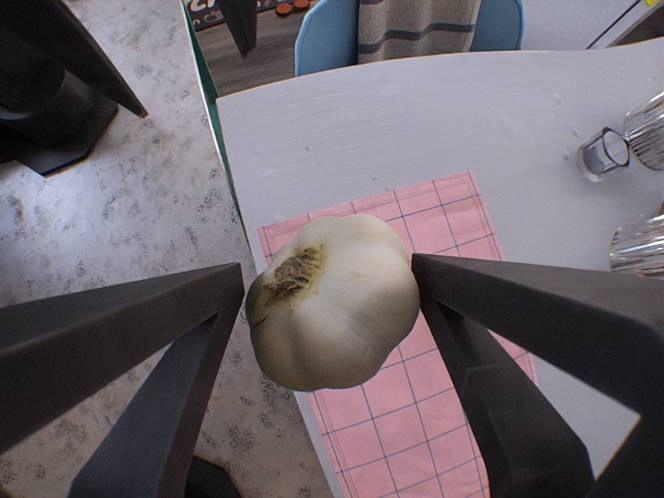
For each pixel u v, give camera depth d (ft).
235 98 1.212
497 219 1.216
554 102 1.351
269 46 4.003
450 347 0.245
